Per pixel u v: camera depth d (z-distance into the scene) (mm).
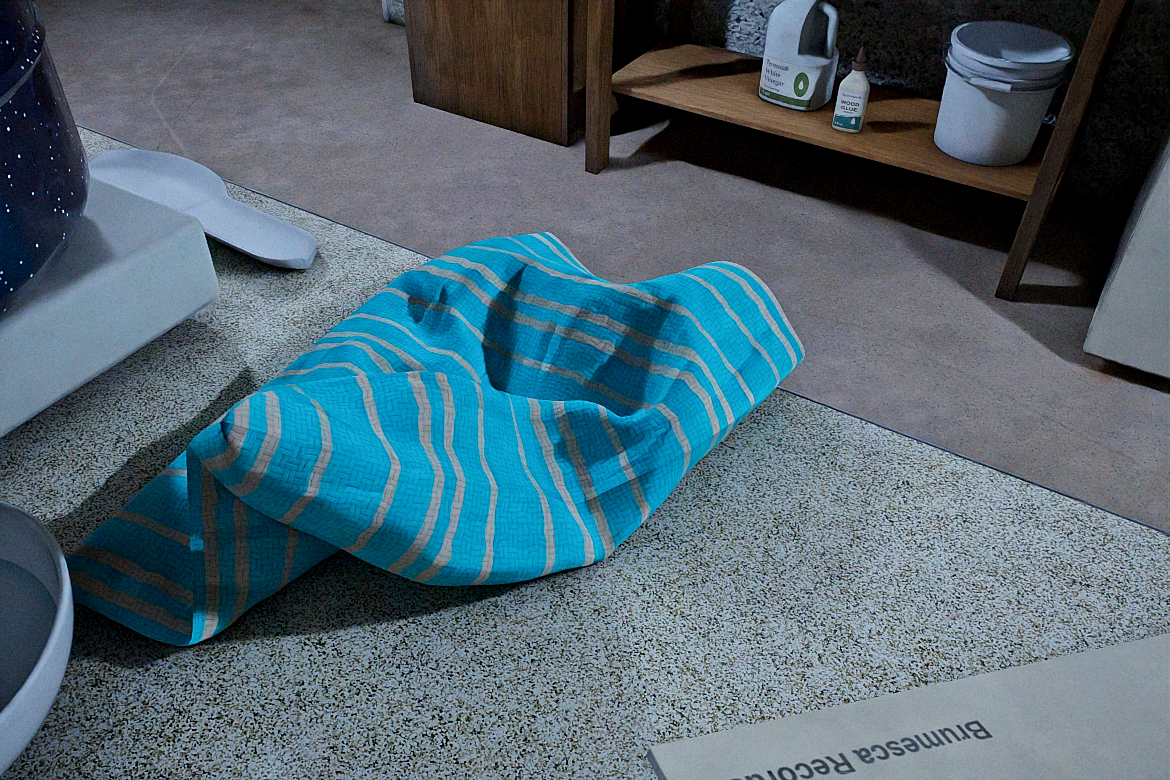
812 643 423
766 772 314
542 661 414
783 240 2292
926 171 2120
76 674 406
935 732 340
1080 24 2228
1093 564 459
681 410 469
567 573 451
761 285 544
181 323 593
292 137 2664
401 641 421
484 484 421
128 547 424
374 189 2451
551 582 447
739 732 329
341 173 2512
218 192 697
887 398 1861
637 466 461
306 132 2688
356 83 2944
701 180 2510
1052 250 2274
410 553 398
